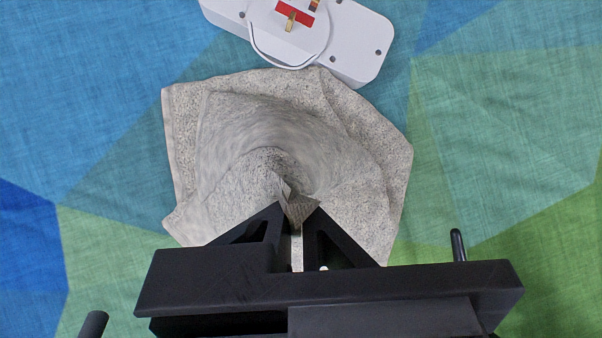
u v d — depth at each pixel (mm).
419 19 333
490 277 71
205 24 306
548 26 352
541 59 352
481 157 345
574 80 357
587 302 366
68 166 293
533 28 349
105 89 296
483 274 72
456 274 72
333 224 117
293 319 71
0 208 287
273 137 169
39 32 287
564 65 355
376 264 103
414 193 337
